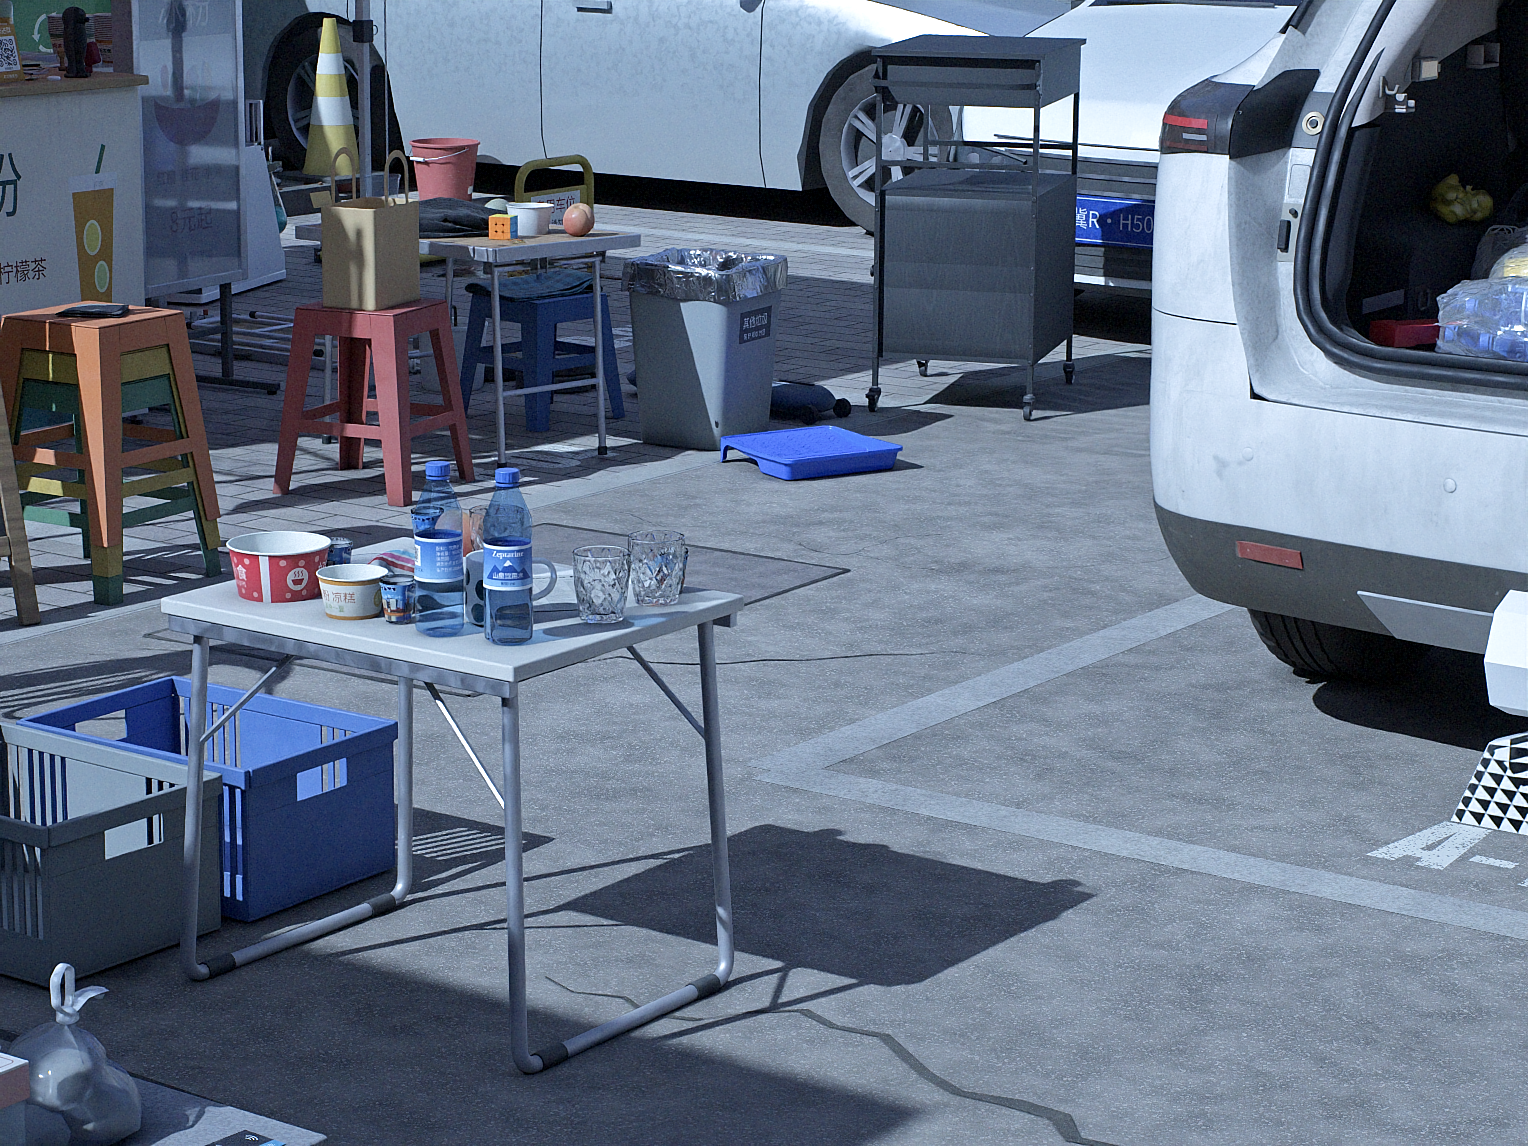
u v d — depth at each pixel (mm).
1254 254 5847
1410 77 5961
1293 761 6044
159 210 9213
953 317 9256
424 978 4914
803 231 13059
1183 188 5878
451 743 6107
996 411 9370
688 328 8715
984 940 5096
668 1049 4648
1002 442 8932
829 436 8742
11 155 8566
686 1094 4490
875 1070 4580
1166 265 5919
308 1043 4659
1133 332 10735
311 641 4593
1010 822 5673
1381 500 5658
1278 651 6555
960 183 9398
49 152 8666
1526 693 5510
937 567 7507
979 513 8064
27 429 8732
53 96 8652
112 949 4927
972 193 9172
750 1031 4718
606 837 5574
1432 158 6313
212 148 9377
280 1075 4544
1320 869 5445
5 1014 4759
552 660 4459
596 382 8673
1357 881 5386
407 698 5143
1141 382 9843
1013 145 9669
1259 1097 4499
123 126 8859
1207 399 5858
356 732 5384
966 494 8278
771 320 8858
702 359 8718
